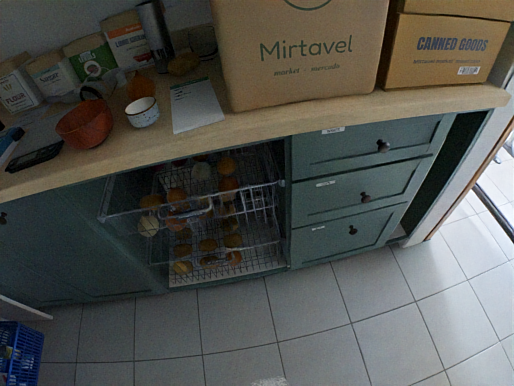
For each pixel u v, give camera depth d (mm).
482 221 1233
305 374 897
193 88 561
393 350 907
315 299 1100
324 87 470
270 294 1138
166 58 634
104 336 1038
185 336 1035
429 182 895
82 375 913
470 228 1216
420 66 459
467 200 1337
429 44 420
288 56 410
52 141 481
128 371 934
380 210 839
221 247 1186
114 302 1153
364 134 562
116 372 929
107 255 747
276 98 473
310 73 442
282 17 354
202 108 496
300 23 364
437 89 502
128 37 631
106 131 453
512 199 1293
